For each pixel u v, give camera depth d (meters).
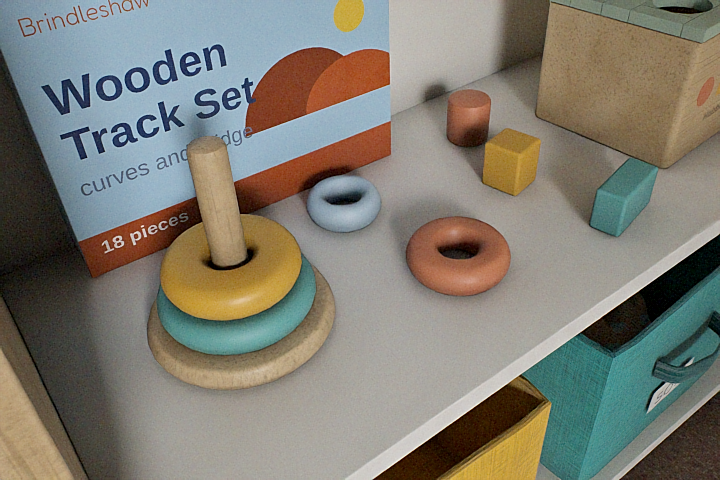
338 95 0.524
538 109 0.623
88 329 0.440
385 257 0.483
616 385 0.590
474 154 0.586
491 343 0.414
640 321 0.793
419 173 0.567
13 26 0.370
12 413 0.196
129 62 0.416
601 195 0.476
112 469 0.357
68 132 0.416
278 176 0.530
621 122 0.561
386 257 0.483
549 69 0.594
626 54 0.531
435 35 0.633
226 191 0.367
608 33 0.535
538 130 0.613
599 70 0.556
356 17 0.497
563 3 0.554
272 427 0.373
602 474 0.689
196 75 0.446
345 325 0.432
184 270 0.390
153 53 0.422
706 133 0.574
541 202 0.526
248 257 0.422
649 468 0.780
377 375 0.397
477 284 0.435
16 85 0.386
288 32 0.470
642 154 0.559
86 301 0.462
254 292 0.376
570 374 0.604
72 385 0.404
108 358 0.419
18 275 0.487
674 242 0.480
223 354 0.388
